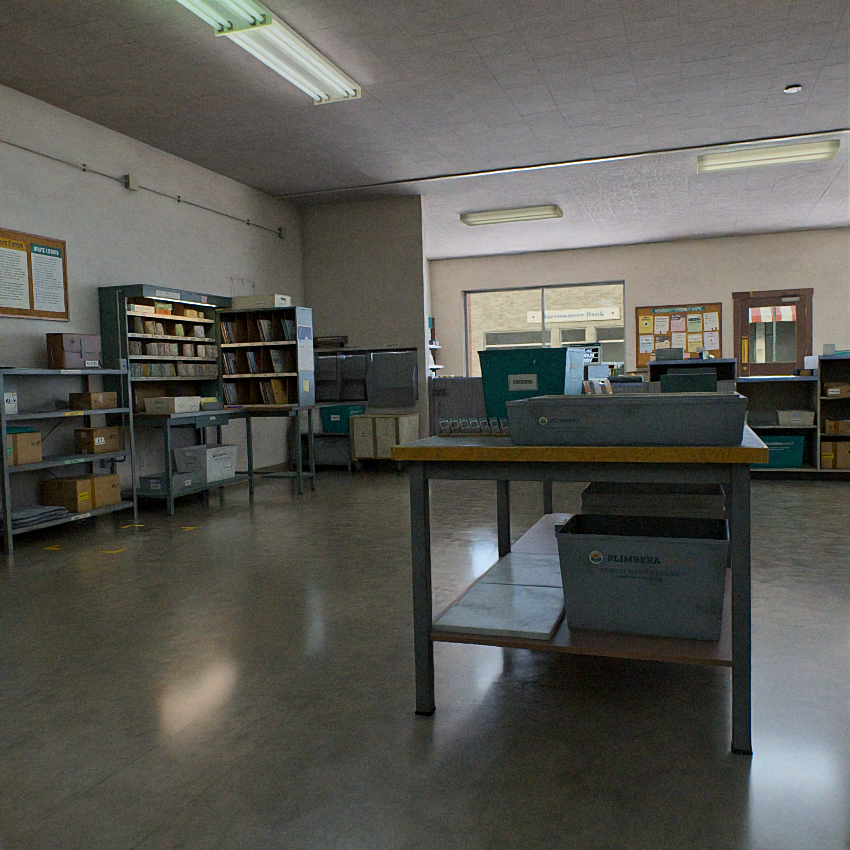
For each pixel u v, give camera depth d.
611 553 2.247
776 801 1.802
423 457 2.224
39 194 5.550
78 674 2.724
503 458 2.148
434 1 4.268
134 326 6.197
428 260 13.596
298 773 1.992
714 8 4.443
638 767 1.974
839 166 8.014
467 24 4.558
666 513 2.670
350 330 9.108
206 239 7.438
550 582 2.775
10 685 2.640
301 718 2.317
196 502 6.645
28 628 3.265
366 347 9.055
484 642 2.251
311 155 7.105
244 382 7.277
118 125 6.147
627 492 3.019
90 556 4.629
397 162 7.412
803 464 7.288
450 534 4.984
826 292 11.681
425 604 2.293
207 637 3.085
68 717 2.370
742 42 4.915
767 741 2.093
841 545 4.372
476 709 2.346
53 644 3.052
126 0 4.163
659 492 2.982
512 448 2.138
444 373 13.709
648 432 2.099
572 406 2.154
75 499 5.360
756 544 4.456
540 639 2.238
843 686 2.440
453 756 2.059
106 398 5.692
